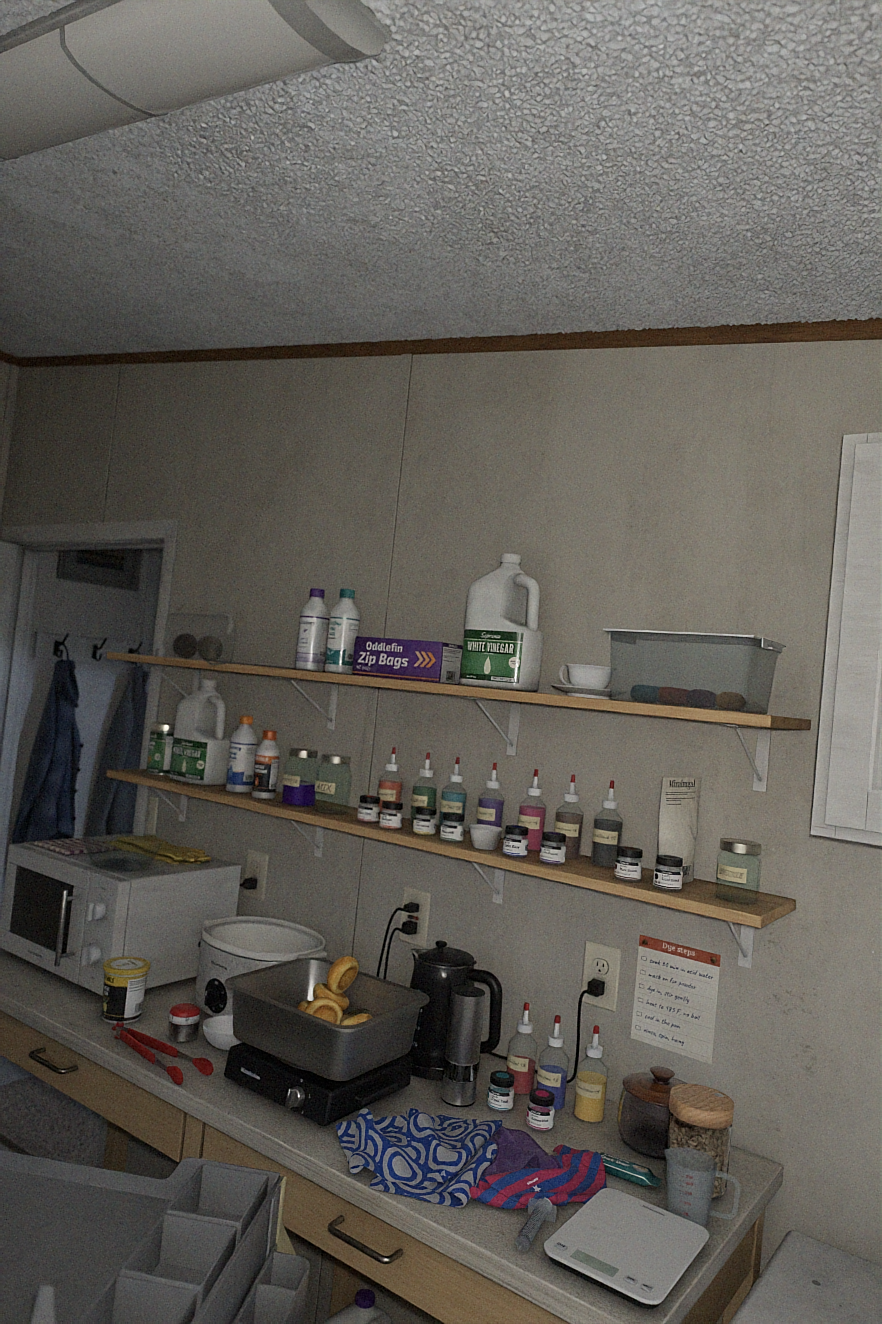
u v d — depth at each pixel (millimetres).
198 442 2712
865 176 1192
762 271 1524
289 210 1636
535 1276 1211
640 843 1803
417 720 2150
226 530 2605
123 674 3787
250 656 2502
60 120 1347
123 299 2375
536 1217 1309
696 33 989
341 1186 1410
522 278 1740
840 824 1314
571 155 1274
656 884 1589
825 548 1647
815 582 1652
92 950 2013
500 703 2020
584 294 1768
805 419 1687
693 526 1795
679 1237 1297
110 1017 1904
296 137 1375
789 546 1684
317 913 2280
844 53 971
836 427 1654
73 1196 1168
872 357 1628
